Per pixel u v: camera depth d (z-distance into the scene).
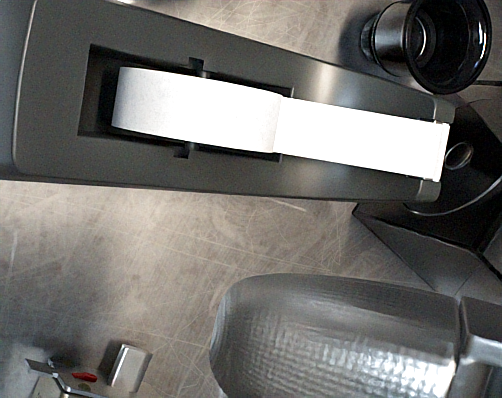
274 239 0.319
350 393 0.094
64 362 0.282
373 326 0.094
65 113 0.212
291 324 0.097
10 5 0.209
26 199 0.270
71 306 0.284
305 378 0.096
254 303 0.100
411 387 0.091
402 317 0.096
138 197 0.289
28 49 0.199
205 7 0.288
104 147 0.225
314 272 0.331
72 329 0.285
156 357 0.303
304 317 0.096
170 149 0.243
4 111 0.205
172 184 0.246
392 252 0.348
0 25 0.212
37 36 0.201
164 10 0.281
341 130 0.262
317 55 0.314
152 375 0.304
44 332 0.281
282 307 0.098
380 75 0.330
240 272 0.314
